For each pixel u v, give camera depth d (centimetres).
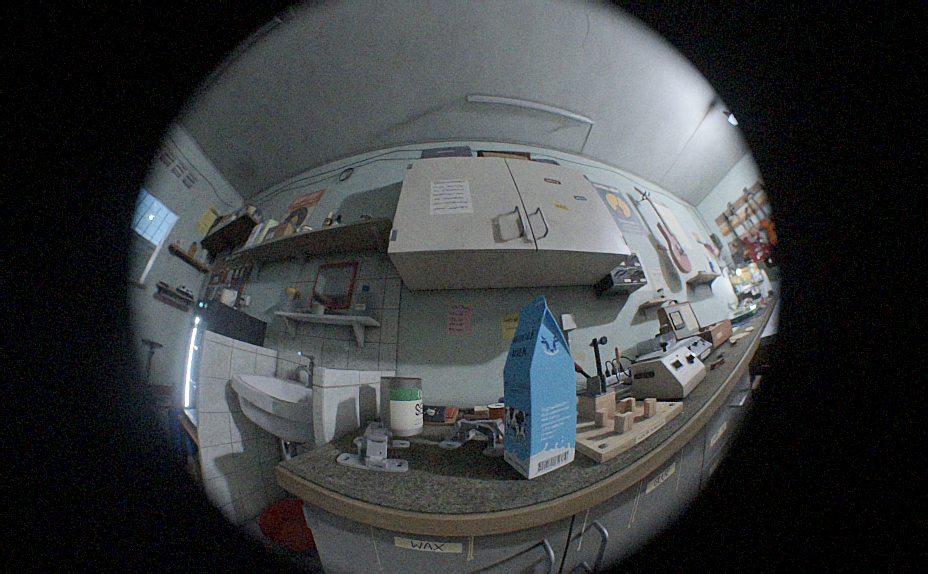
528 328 26.8
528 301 81.9
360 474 15.0
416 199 66.9
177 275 58.9
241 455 24.4
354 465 16.6
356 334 71.3
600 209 65.5
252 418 27.2
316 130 112.2
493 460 21.7
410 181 72.3
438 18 39.7
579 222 61.5
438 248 57.1
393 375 66.8
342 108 100.3
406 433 33.4
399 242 58.6
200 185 69.8
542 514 8.2
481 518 8.8
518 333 29.4
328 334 76.6
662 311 57.2
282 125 91.0
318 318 69.4
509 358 28.0
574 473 12.7
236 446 24.7
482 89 98.9
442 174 73.5
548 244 57.0
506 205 64.5
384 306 82.0
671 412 12.6
